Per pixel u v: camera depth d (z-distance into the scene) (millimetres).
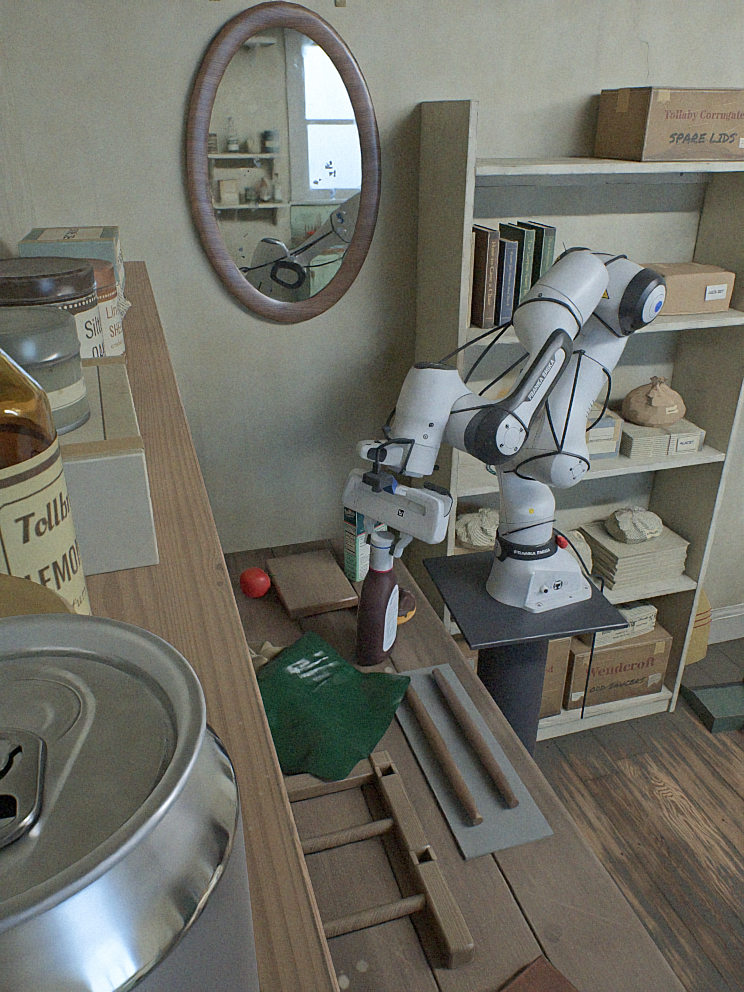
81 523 420
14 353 405
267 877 264
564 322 1288
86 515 419
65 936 87
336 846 1032
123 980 90
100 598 415
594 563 2343
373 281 1917
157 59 1584
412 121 1784
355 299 1923
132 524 430
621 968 887
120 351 783
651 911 1907
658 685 2491
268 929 247
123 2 1526
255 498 2074
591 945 911
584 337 1465
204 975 103
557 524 2426
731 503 2615
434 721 1238
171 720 115
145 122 1625
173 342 1835
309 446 2056
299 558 1630
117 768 104
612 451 2097
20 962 84
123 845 88
